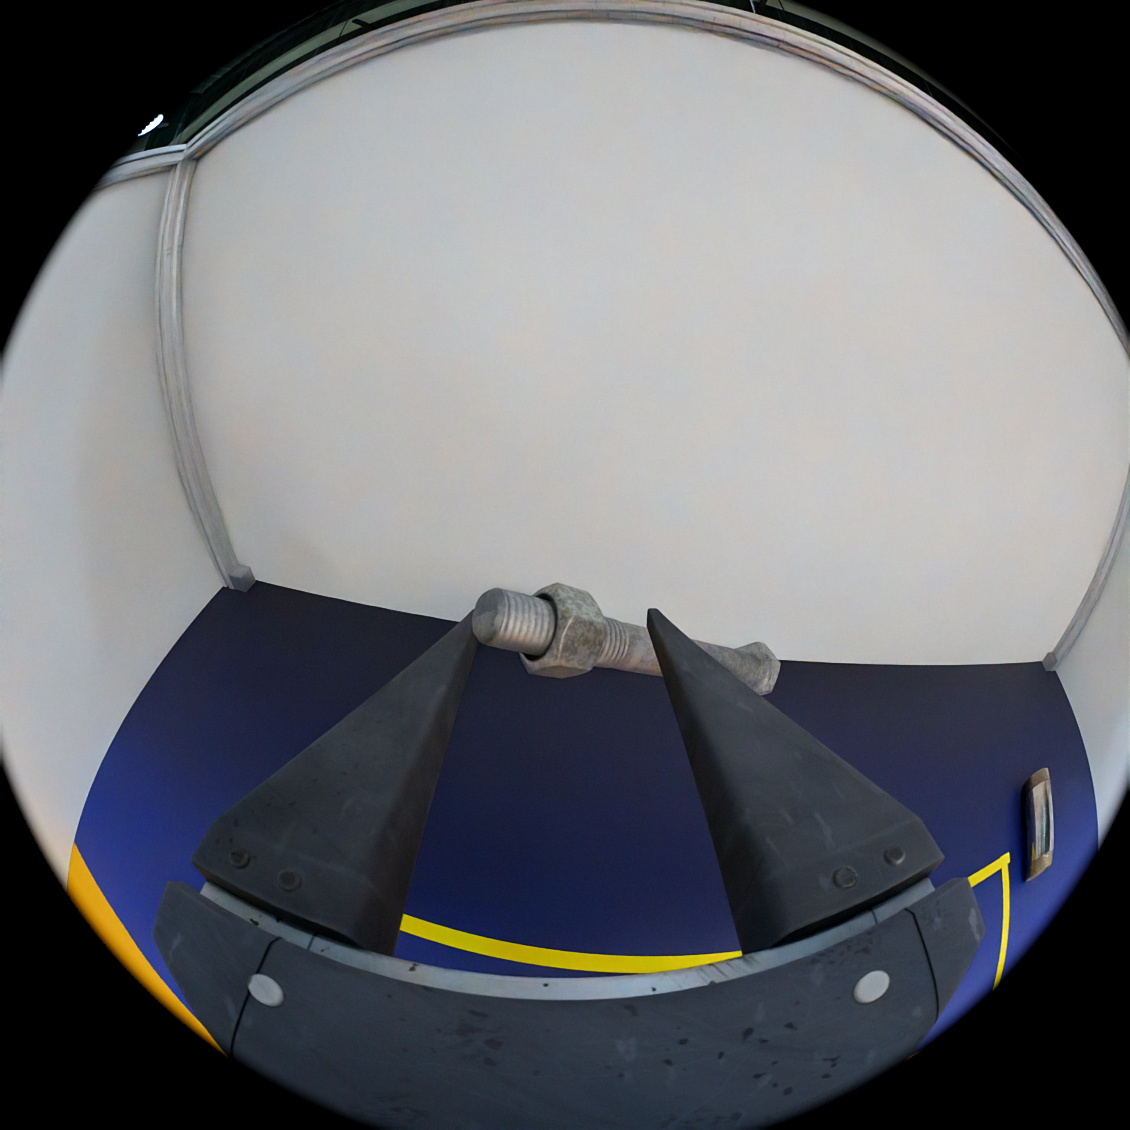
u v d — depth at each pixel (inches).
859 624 15.69
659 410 12.21
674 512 14.12
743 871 2.23
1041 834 5.05
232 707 13.13
